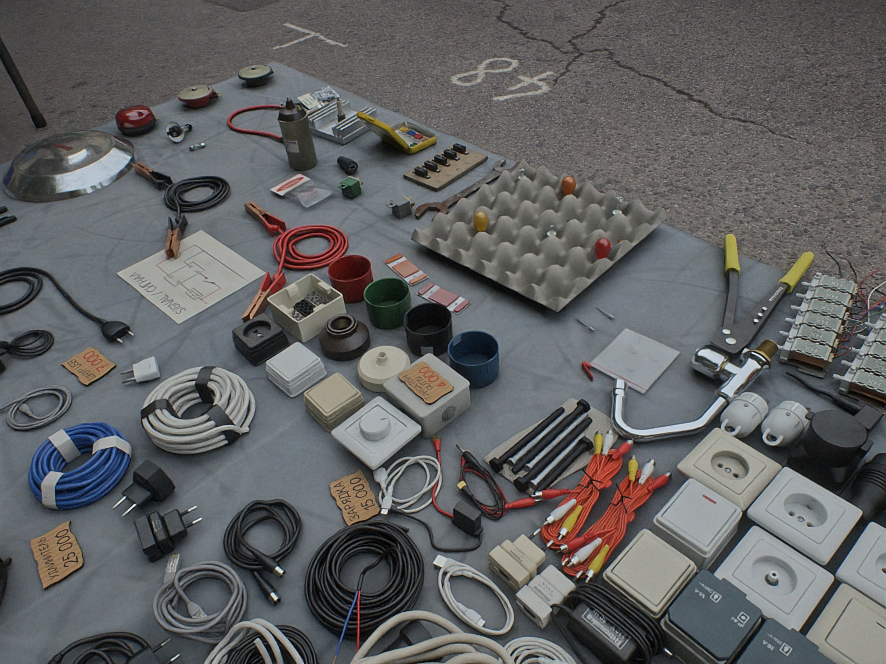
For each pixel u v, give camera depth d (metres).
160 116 1.648
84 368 1.011
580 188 1.219
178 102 1.701
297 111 1.337
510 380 0.935
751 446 0.827
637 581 0.674
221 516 0.810
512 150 1.406
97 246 1.253
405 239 1.199
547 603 0.682
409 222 1.236
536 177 1.264
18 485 0.868
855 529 0.739
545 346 0.977
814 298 0.977
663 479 0.784
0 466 0.892
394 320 1.019
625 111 1.492
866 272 1.045
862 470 0.758
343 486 0.823
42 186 1.384
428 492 0.812
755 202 1.202
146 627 0.719
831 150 1.308
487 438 0.864
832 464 0.757
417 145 1.413
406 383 0.879
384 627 0.655
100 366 1.012
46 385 0.996
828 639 0.629
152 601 0.739
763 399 0.878
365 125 1.503
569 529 0.742
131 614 0.730
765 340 0.913
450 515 0.781
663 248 1.123
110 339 1.048
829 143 1.326
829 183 1.227
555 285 1.040
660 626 0.652
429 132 1.453
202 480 0.851
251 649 0.663
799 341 0.909
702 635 0.625
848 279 1.036
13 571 0.780
